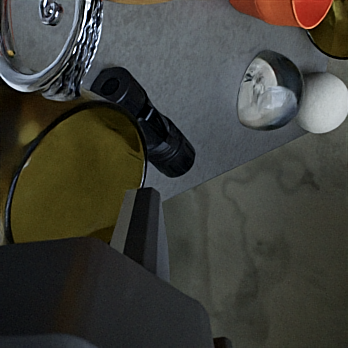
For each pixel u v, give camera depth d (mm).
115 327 53
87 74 285
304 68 539
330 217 673
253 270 788
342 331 708
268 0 335
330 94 501
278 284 763
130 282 64
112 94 280
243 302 820
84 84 286
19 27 234
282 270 751
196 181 439
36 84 143
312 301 730
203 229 833
